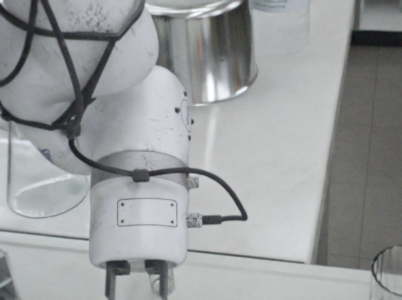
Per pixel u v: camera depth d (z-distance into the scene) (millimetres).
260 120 1039
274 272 796
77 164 605
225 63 1058
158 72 595
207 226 867
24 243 863
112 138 574
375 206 2263
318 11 1304
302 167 945
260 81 1125
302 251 822
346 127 2616
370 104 2724
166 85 590
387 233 2163
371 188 2334
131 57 517
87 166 607
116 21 497
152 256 550
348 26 1253
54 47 496
